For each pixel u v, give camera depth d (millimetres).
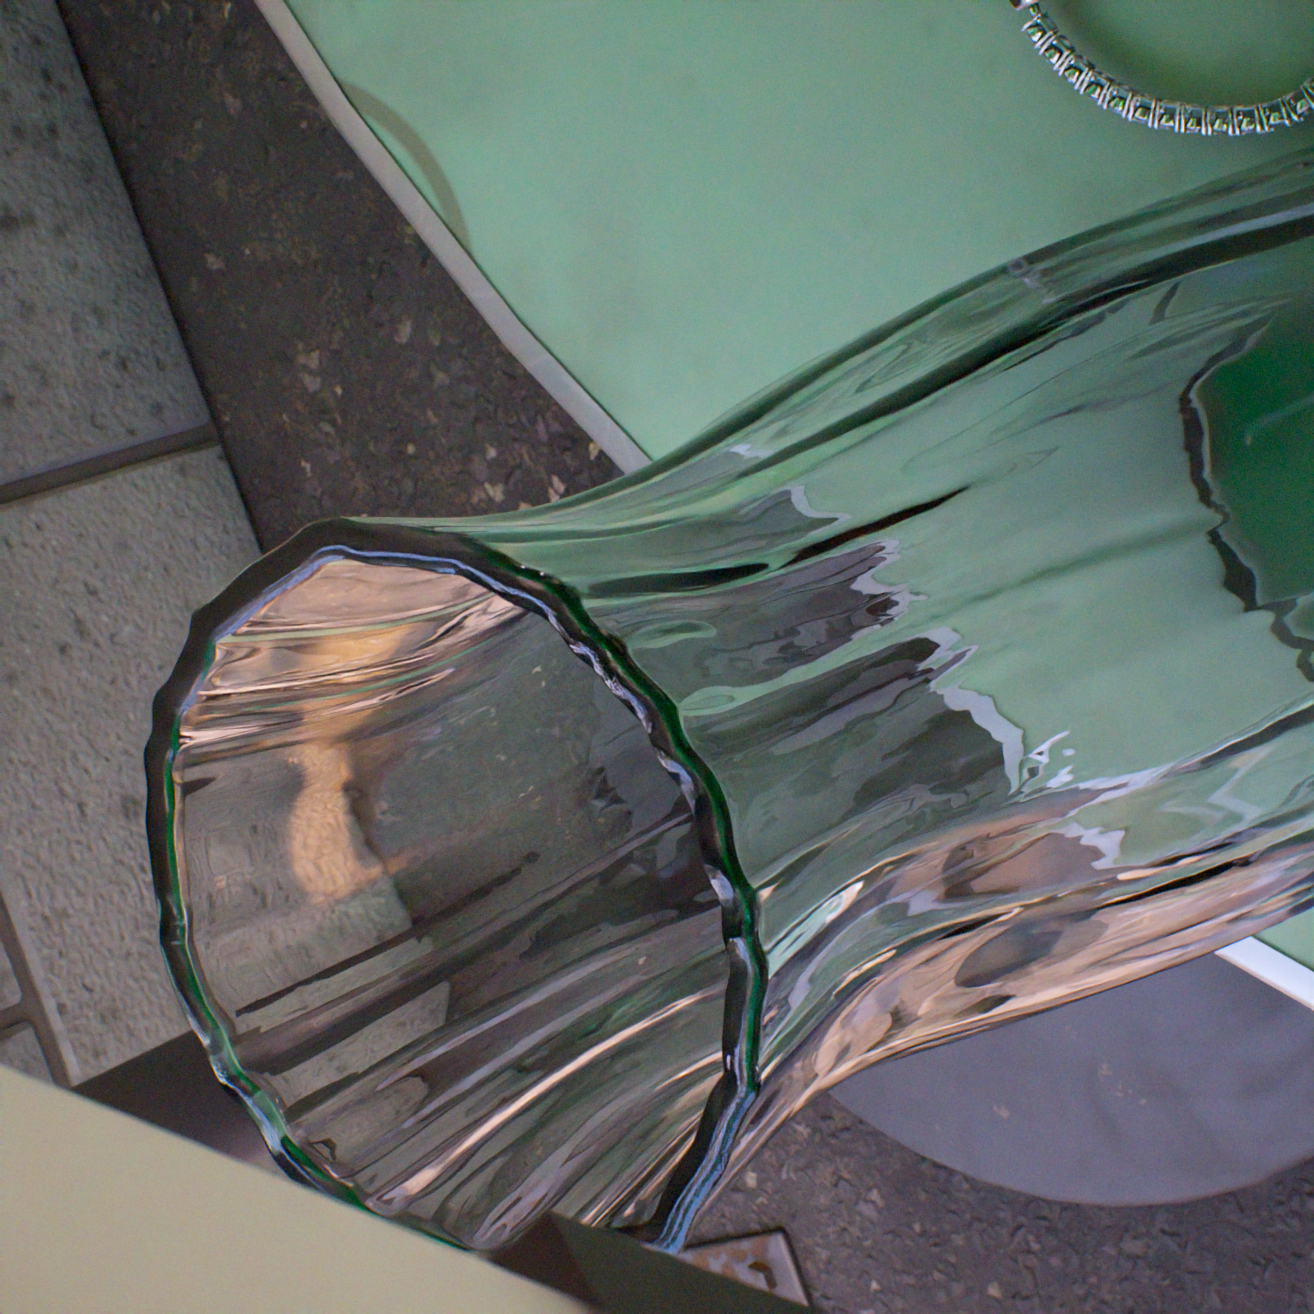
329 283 1596
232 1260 59
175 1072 1058
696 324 539
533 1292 65
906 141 509
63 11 1652
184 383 1644
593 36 537
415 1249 64
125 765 1567
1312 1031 1356
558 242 551
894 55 507
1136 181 489
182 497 1627
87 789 1549
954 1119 1468
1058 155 496
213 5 1596
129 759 1569
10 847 1512
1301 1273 1421
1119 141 489
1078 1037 1410
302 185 1591
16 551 1552
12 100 1612
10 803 1518
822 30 513
